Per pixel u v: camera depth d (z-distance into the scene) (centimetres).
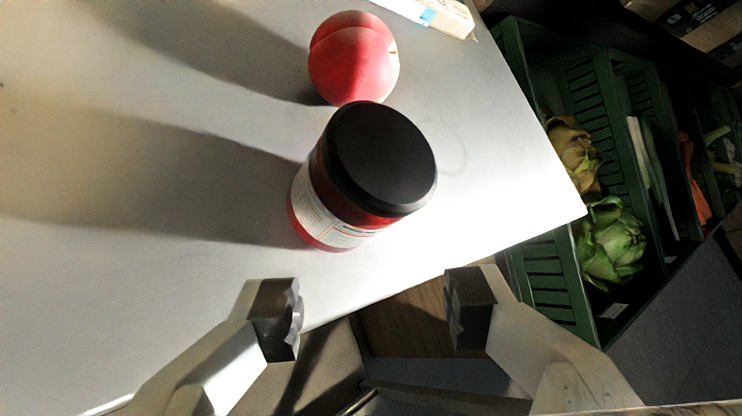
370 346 109.4
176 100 19.8
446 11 37.1
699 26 56.1
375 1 34.7
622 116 75.2
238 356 7.7
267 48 25.0
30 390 12.3
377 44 20.9
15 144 15.1
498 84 41.7
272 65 24.6
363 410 87.1
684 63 133.8
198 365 6.7
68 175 15.6
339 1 32.0
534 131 41.4
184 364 6.7
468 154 32.4
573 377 5.9
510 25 54.4
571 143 57.4
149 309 15.2
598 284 66.1
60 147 15.9
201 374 6.8
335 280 20.3
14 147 15.0
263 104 22.8
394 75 23.0
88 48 18.5
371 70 21.2
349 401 100.3
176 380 6.4
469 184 30.6
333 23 21.0
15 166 14.8
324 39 21.1
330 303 19.6
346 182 14.0
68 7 18.8
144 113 18.6
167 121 19.1
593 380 5.9
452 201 28.5
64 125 16.4
